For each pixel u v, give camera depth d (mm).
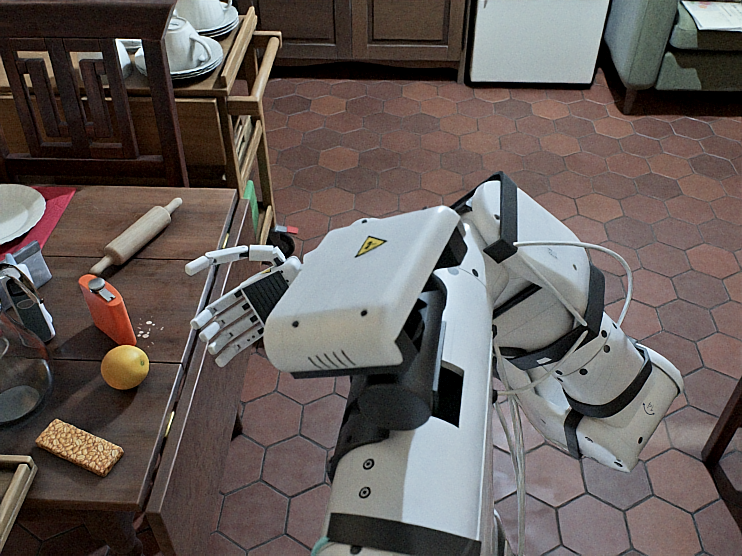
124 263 1284
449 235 460
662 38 2805
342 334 413
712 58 2870
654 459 1845
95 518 1028
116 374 1032
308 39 3191
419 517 435
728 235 2502
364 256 457
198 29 1770
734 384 2021
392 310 401
